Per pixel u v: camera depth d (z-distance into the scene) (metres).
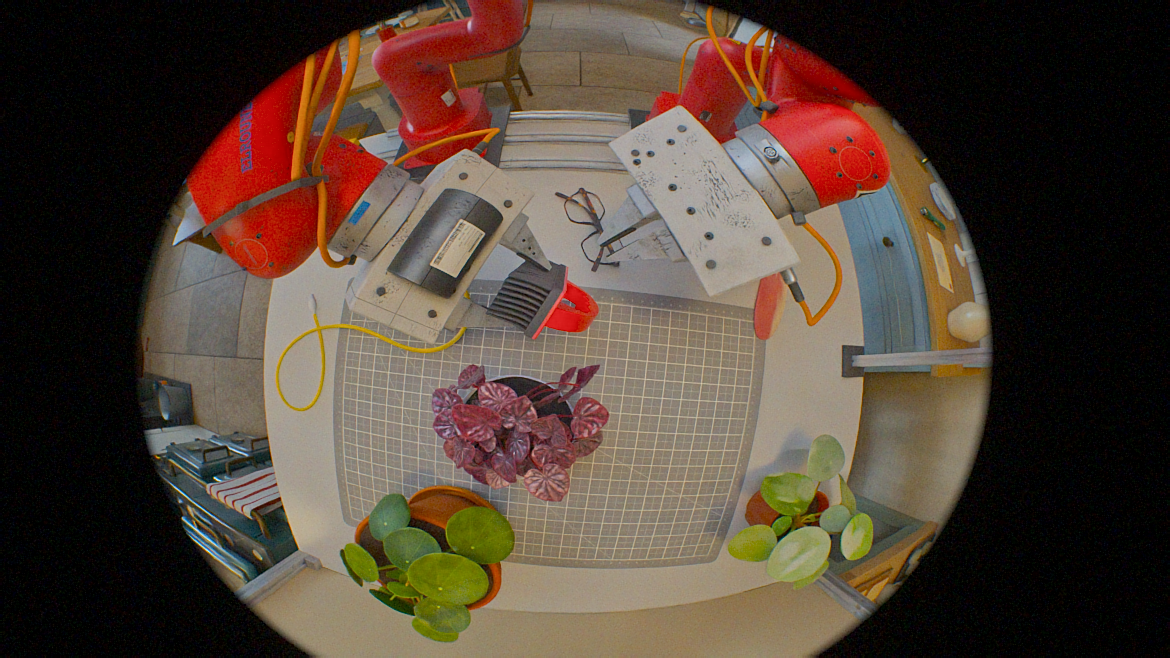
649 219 0.247
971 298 0.432
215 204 0.083
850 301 0.471
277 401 0.462
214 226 0.089
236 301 1.311
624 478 0.457
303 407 0.462
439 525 0.298
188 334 1.303
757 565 0.452
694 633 0.346
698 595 0.450
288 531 0.543
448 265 0.204
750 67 0.138
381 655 0.237
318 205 0.136
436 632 0.224
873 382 1.086
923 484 0.624
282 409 0.461
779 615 0.329
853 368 0.454
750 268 0.189
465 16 1.388
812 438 0.462
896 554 0.425
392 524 0.269
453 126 0.376
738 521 0.457
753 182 0.165
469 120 0.377
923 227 0.437
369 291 0.200
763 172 0.158
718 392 0.462
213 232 0.098
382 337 0.457
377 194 0.172
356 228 0.176
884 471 0.898
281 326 0.467
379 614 0.353
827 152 0.122
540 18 1.411
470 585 0.237
